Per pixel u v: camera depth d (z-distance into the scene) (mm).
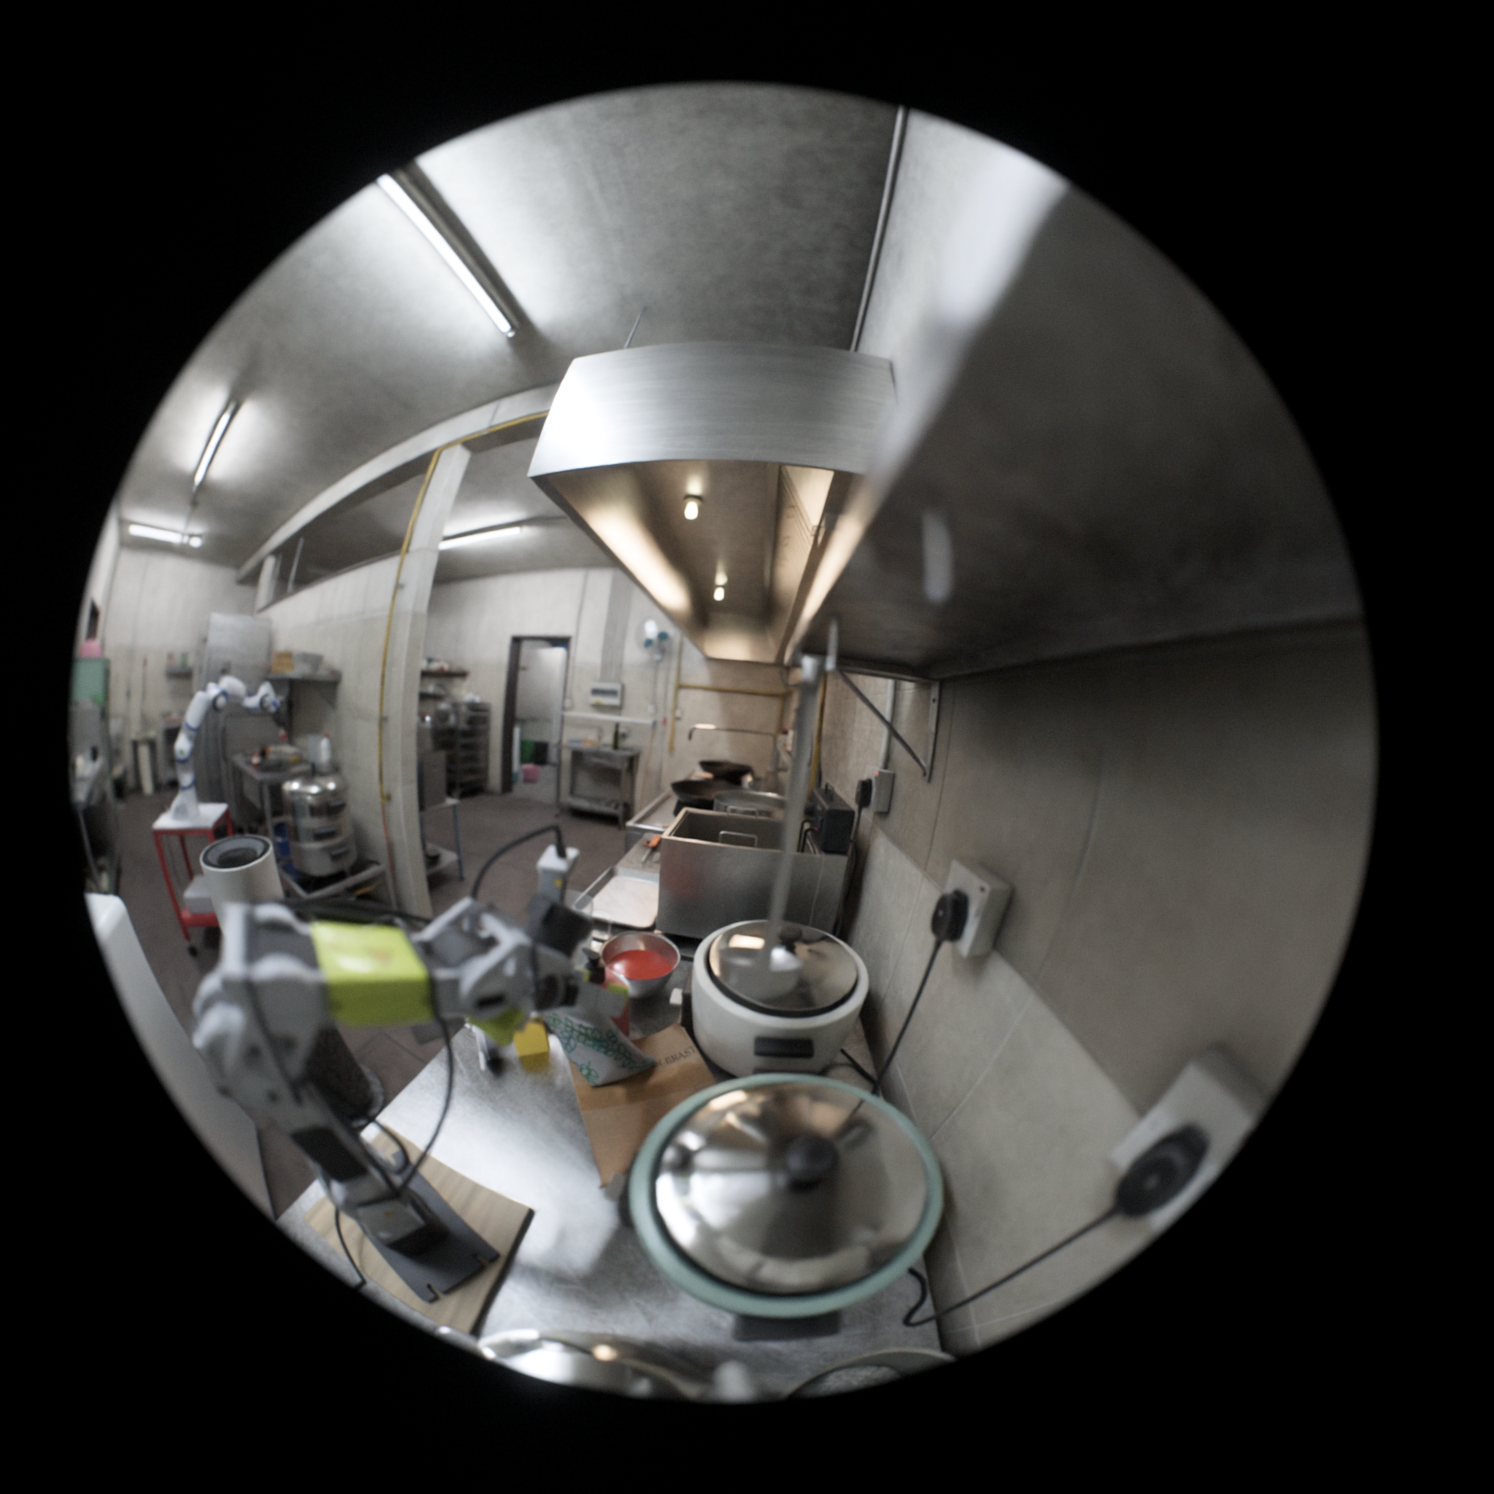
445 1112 148
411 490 1867
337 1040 441
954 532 167
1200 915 77
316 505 1399
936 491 102
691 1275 68
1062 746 258
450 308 503
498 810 3812
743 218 346
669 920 815
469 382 1009
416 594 1380
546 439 715
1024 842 298
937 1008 370
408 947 175
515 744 5020
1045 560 157
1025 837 298
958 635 365
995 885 305
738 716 4090
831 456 663
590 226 326
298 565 2433
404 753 1460
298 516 1438
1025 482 103
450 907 1815
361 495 1444
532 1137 256
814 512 1020
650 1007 581
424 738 1884
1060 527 120
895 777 711
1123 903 152
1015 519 132
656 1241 98
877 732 859
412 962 161
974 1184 132
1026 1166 98
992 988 280
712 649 3999
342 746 1487
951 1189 151
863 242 373
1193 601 93
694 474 1400
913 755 561
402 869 1488
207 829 485
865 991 452
